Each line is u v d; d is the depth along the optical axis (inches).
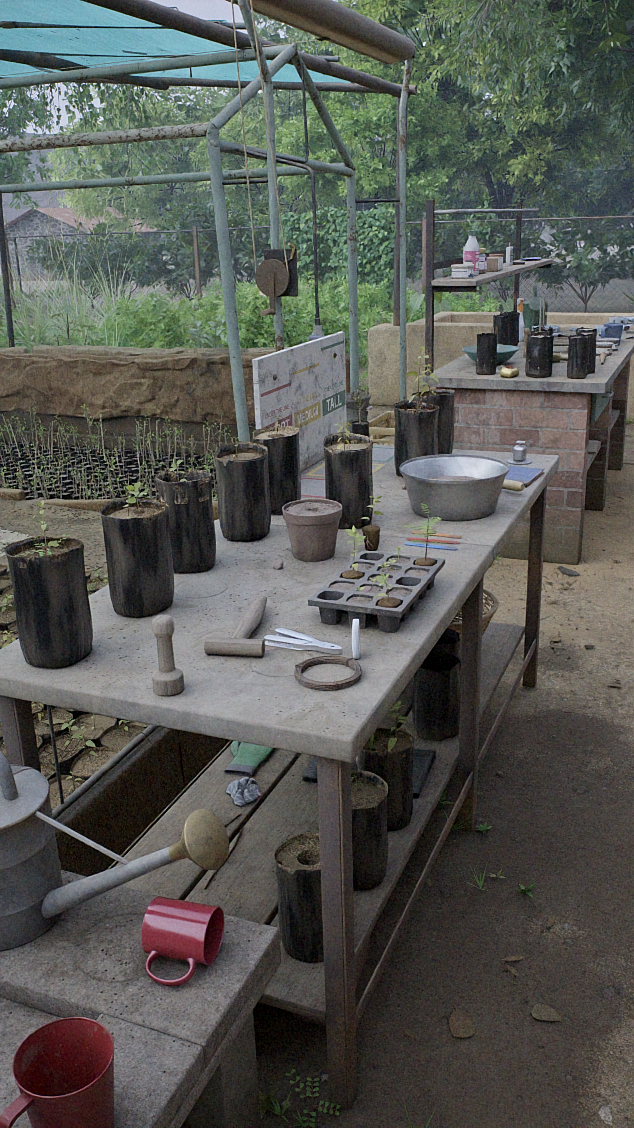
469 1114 65.13
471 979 76.82
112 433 280.46
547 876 88.64
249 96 171.25
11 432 290.26
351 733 54.59
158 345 339.82
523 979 76.68
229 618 70.94
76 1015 52.56
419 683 94.99
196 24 172.51
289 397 106.02
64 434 260.77
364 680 60.78
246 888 76.01
